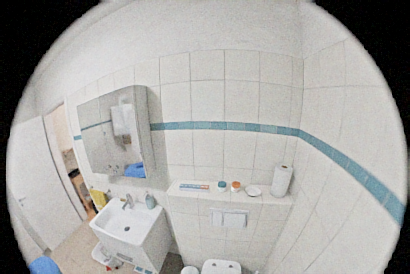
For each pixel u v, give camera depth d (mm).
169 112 836
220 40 572
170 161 1005
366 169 245
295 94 646
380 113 161
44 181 1172
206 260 1185
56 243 1292
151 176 1101
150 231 1007
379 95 145
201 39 582
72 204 1789
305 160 672
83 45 583
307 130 636
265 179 945
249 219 880
